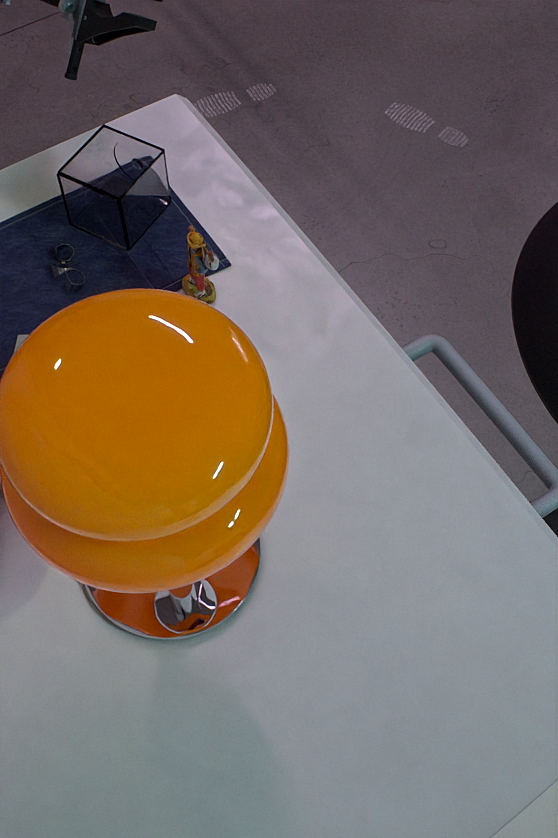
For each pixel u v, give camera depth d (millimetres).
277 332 922
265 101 2314
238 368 589
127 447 554
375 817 704
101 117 2283
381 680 757
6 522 820
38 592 789
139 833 695
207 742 731
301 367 903
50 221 987
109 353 585
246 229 986
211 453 560
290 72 2370
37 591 789
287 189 2166
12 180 1020
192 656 765
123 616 773
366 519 827
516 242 2100
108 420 561
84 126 2267
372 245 2087
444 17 2496
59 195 1005
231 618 781
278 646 770
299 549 812
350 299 943
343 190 2167
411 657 767
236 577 791
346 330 924
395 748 730
